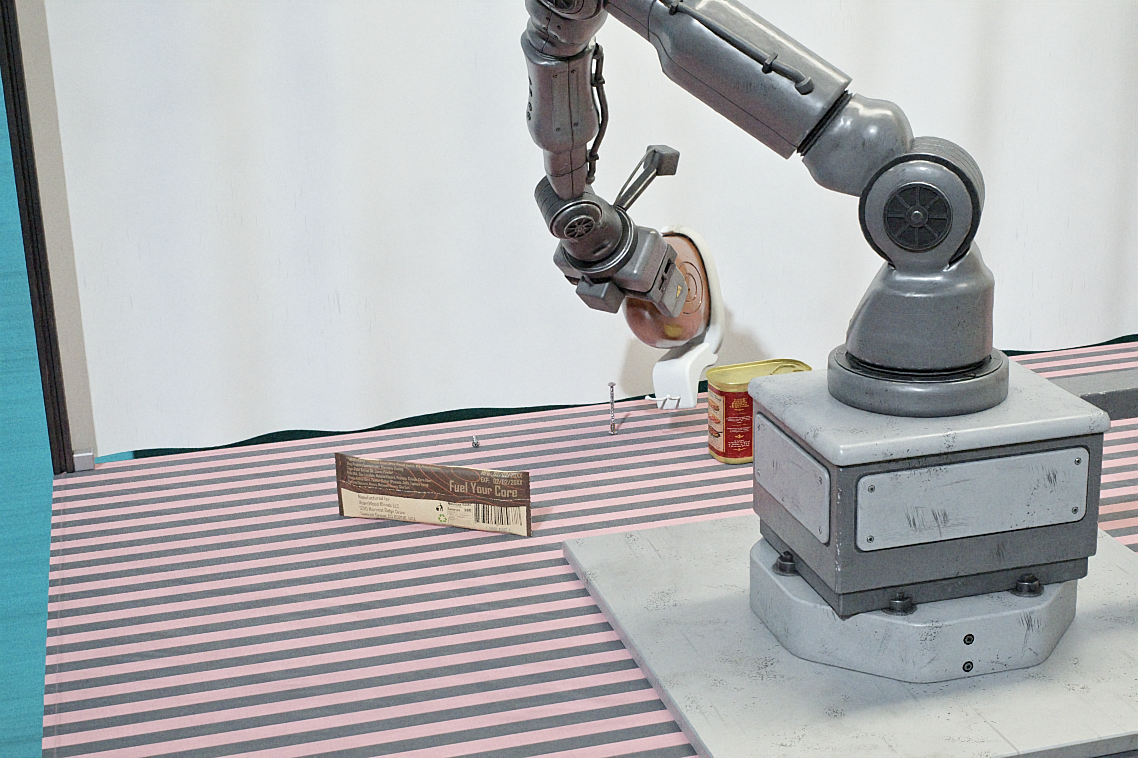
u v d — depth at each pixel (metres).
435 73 1.747
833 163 1.206
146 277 1.724
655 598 1.354
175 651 1.329
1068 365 1.936
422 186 1.776
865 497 1.176
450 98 1.760
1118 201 1.970
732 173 1.861
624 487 1.625
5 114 1.743
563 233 1.507
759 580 1.304
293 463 1.716
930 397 1.204
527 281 1.818
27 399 1.831
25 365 1.820
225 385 1.760
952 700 1.184
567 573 1.443
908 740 1.135
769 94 1.201
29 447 1.846
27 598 1.893
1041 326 1.983
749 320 1.910
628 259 1.562
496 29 1.738
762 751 1.128
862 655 1.223
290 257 1.762
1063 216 1.947
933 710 1.172
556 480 1.648
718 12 1.210
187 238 1.711
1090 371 1.913
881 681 1.213
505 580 1.434
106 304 1.720
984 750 1.120
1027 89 1.909
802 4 1.803
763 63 1.200
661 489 1.618
